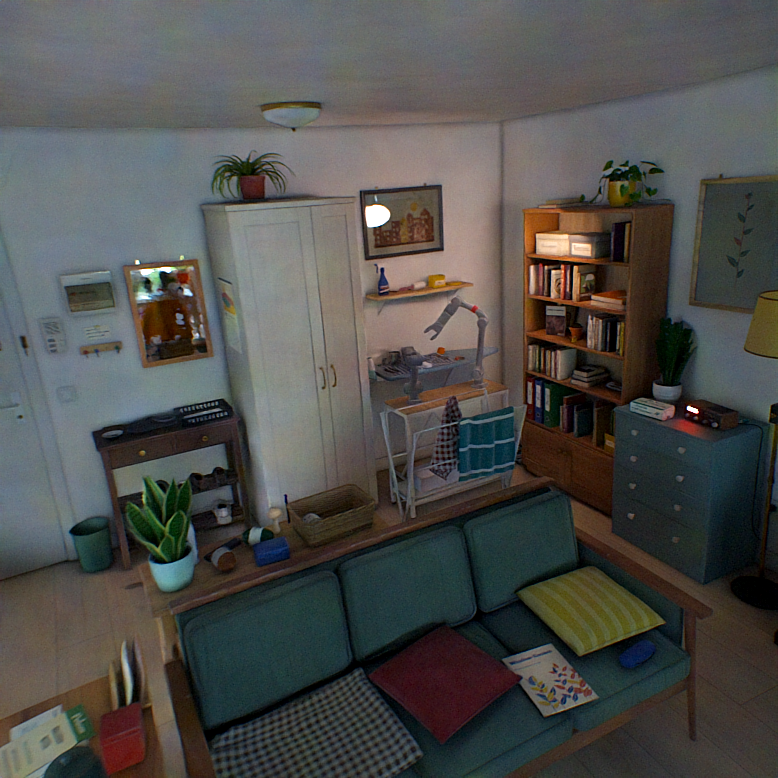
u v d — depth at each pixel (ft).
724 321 11.480
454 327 16.447
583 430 14.075
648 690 7.667
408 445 13.384
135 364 13.060
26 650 10.951
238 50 5.686
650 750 8.339
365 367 13.334
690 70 9.450
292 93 8.498
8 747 6.005
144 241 12.591
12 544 12.863
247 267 11.701
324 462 13.463
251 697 7.266
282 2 4.295
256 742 6.939
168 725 9.182
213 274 13.330
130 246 12.500
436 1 4.502
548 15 5.185
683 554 11.568
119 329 12.766
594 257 12.663
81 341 12.512
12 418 12.310
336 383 12.961
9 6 4.392
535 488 9.572
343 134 13.894
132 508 7.711
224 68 6.494
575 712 7.274
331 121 12.723
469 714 6.983
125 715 5.719
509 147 15.555
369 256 14.796
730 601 10.922
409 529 8.652
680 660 7.892
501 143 15.769
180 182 12.635
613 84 10.153
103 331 12.641
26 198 11.583
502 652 8.101
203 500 14.432
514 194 15.714
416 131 14.659
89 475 13.185
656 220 11.741
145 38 5.139
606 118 12.882
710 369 11.910
